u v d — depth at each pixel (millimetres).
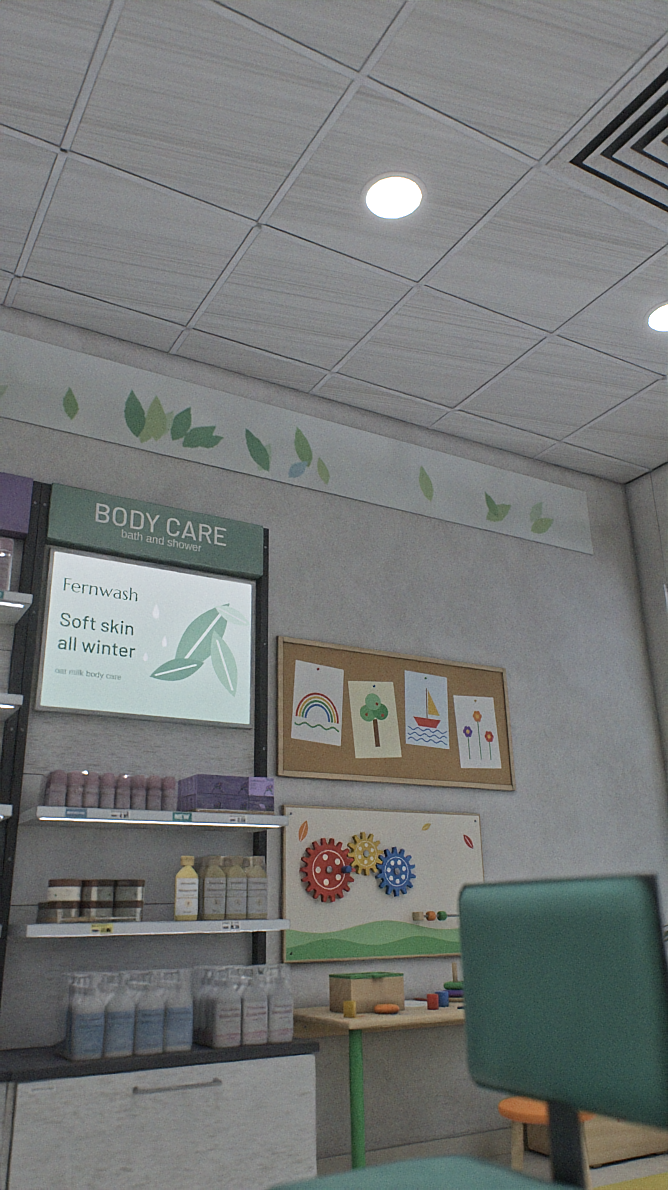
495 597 4043
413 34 2294
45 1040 2596
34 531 2994
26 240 2967
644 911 1282
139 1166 2267
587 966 1327
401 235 2973
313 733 3358
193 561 3238
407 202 2826
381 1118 3052
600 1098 1275
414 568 3860
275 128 2560
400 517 3908
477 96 2472
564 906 1388
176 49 2321
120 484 3288
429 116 2528
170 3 2204
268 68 2378
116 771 2932
